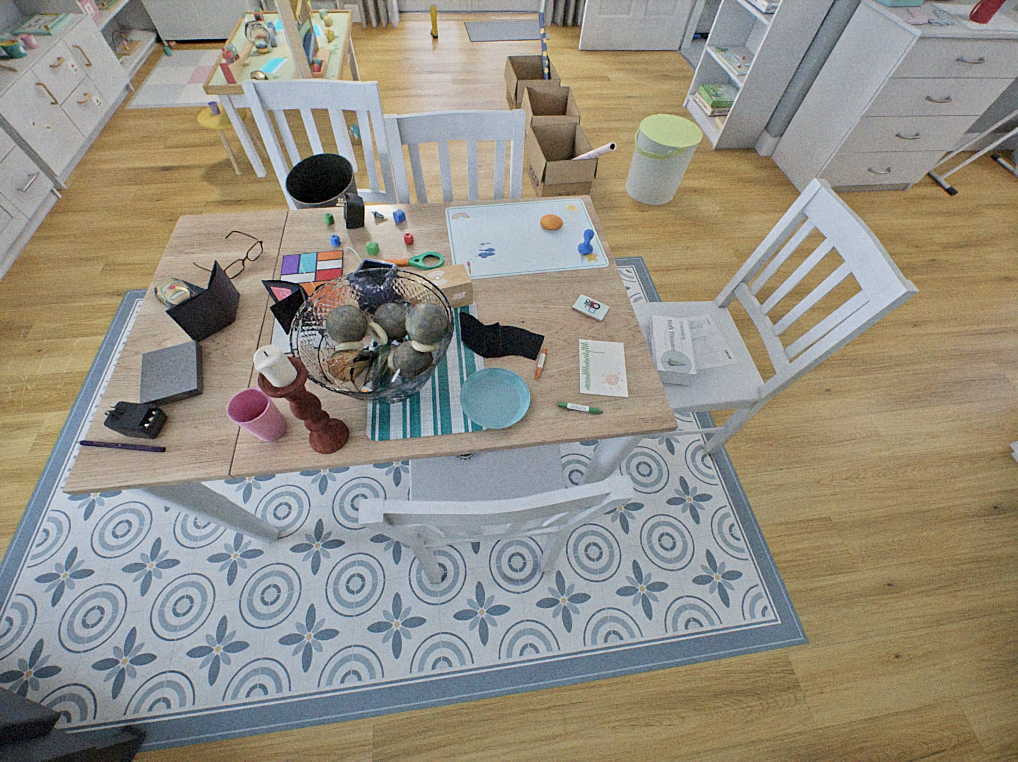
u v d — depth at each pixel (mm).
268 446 815
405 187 1313
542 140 2497
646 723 1197
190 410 850
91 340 1831
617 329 1004
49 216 2254
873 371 1897
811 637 1326
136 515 1447
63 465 1530
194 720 1160
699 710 1217
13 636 1245
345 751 1140
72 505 1455
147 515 1448
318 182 1394
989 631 1349
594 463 1218
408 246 1131
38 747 897
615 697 1227
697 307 1448
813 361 1090
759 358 1912
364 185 2492
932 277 2250
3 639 1240
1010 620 1369
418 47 3549
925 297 2166
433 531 770
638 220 2410
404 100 3053
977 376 1904
